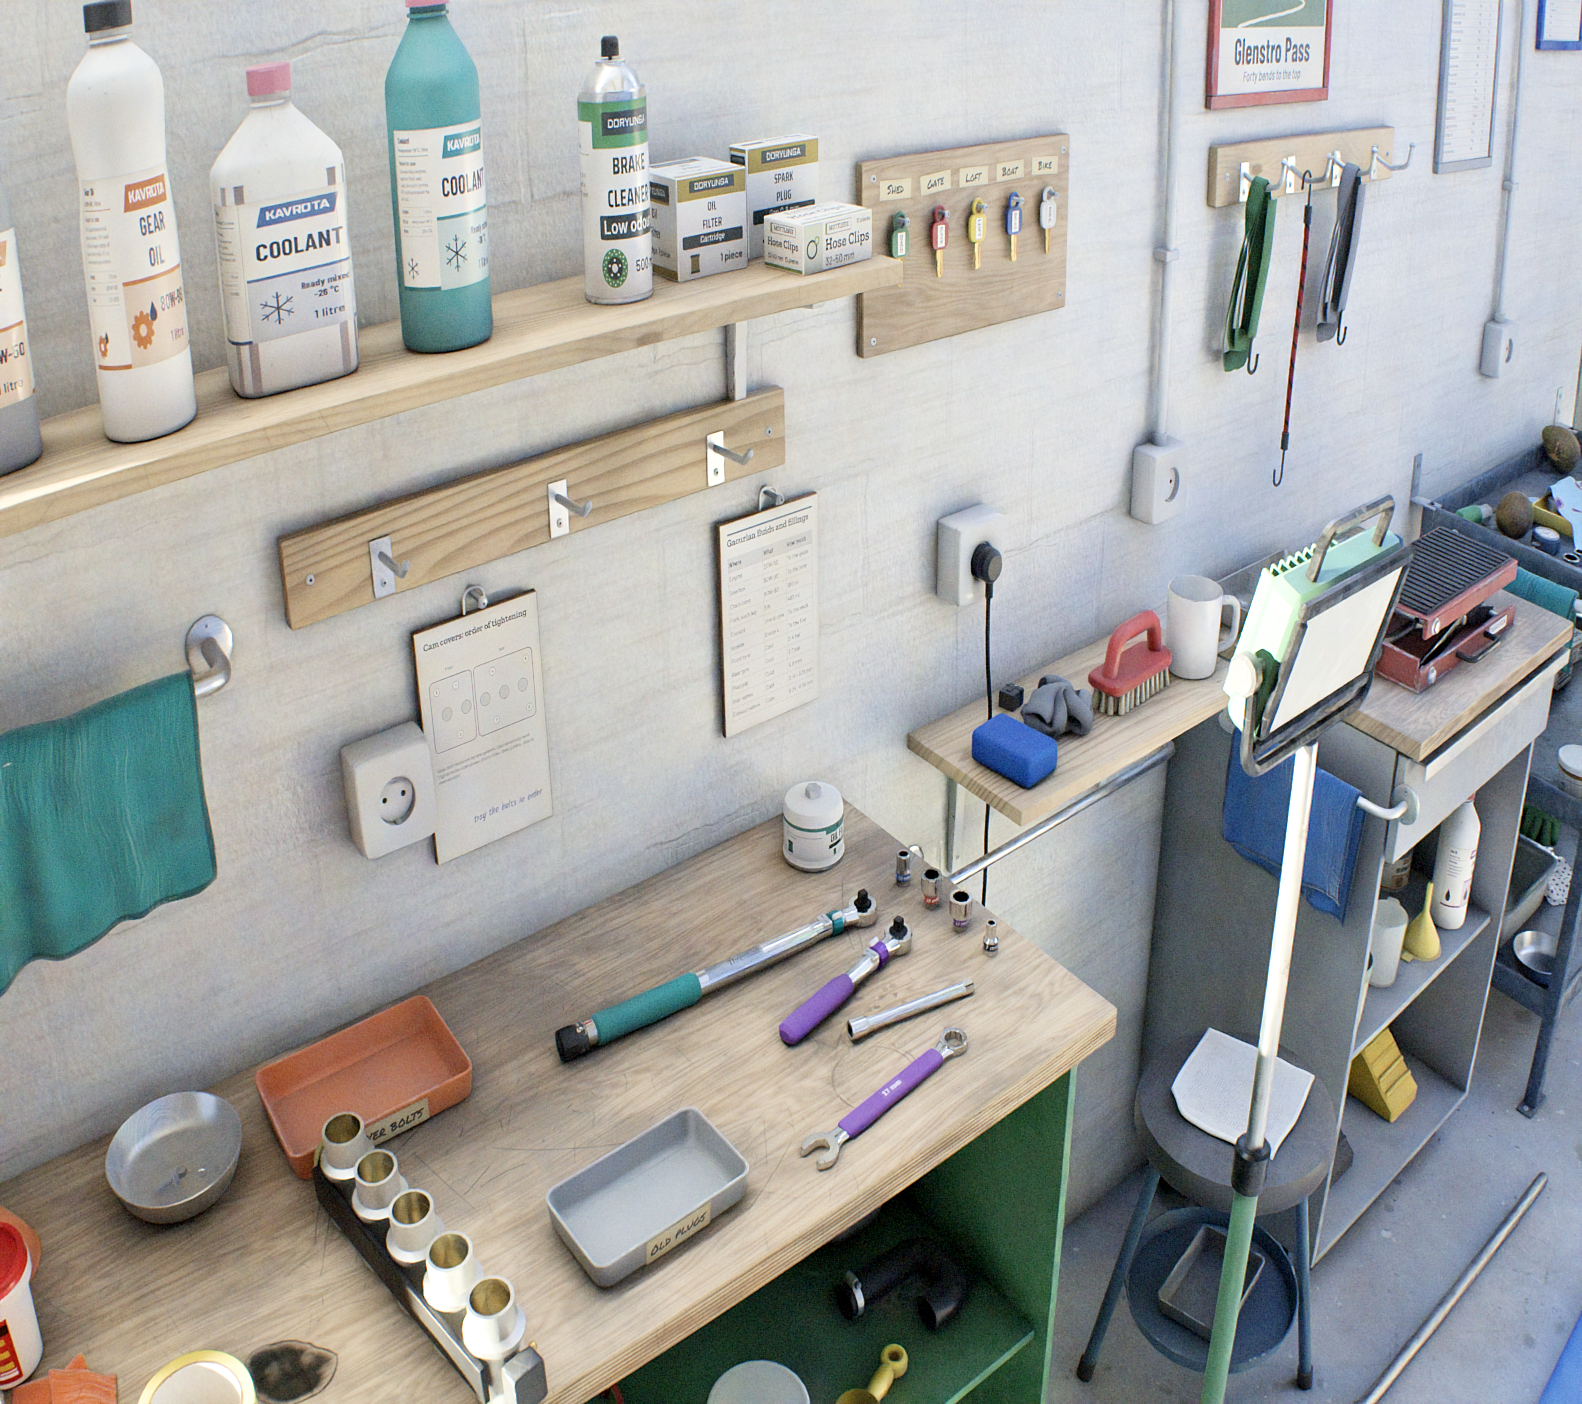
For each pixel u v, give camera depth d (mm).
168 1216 1202
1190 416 2110
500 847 1539
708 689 1664
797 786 1705
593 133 1262
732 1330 1693
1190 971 2348
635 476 1504
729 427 1564
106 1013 1292
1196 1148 1933
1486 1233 2394
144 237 1007
